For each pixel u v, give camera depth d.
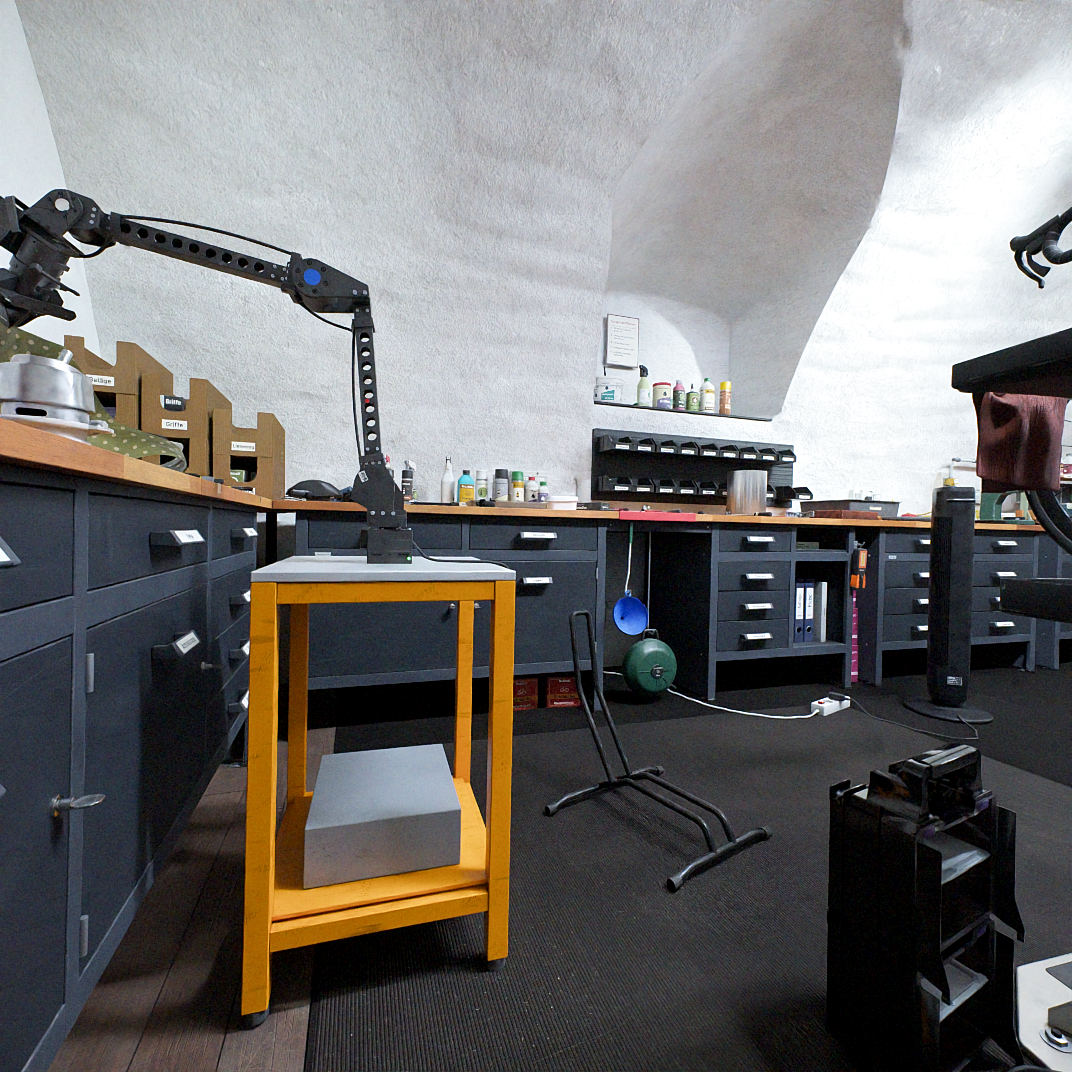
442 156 2.145
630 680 2.319
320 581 0.836
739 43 2.104
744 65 2.224
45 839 0.563
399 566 0.973
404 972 0.924
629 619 2.307
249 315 2.281
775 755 1.850
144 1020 0.838
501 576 0.916
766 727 2.113
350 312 1.083
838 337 3.119
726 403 3.242
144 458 1.874
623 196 2.513
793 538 2.558
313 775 1.640
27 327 1.719
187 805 1.045
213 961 0.947
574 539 2.201
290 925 0.841
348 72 1.915
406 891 0.903
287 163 2.051
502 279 2.478
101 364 2.039
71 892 0.616
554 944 0.991
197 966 0.937
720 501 3.203
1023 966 0.961
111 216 0.939
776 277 3.230
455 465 2.768
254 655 0.811
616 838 1.331
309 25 1.816
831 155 2.591
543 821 1.400
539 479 2.811
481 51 1.960
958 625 2.282
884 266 2.926
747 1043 0.813
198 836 1.317
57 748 0.580
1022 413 0.837
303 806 1.166
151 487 0.791
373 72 1.931
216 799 1.491
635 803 1.502
